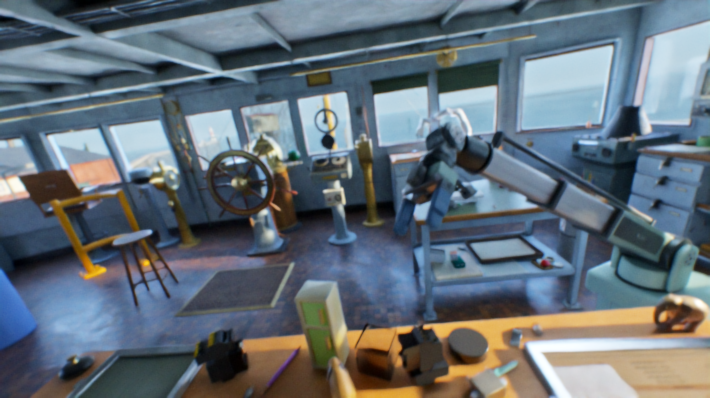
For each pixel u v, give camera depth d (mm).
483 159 585
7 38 1528
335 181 3319
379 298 2398
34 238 4416
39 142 4193
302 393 600
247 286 2868
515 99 3708
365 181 3807
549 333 659
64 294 3264
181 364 718
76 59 2372
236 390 629
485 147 585
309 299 580
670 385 508
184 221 4140
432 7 2356
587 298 2066
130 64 2648
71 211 3755
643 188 2569
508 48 3552
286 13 2039
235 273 3159
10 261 4197
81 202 3568
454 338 651
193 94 4147
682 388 500
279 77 3971
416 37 2798
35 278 3827
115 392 663
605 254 2554
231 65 2950
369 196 3857
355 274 2812
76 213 3907
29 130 4115
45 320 2790
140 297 2962
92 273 3648
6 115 3972
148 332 2390
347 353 675
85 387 677
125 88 3090
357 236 3686
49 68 2504
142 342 2278
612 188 2890
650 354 569
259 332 2201
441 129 551
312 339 625
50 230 4485
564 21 3192
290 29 2394
